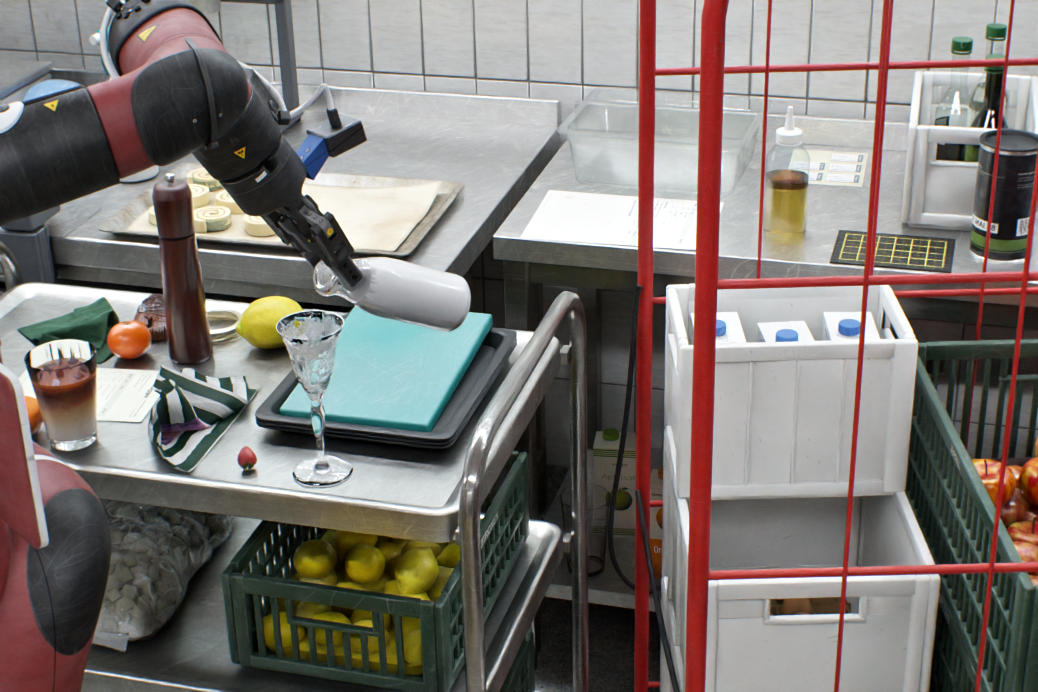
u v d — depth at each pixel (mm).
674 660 2348
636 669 2648
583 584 2574
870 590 2069
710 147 1543
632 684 3073
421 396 2184
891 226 2717
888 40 2210
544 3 3134
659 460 3392
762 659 2121
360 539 2360
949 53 2971
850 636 2107
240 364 2365
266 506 2038
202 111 1413
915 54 2988
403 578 2280
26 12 3442
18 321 2511
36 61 3359
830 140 3061
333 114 1652
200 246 2713
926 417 2242
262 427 2163
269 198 1613
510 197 2923
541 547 2491
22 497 1421
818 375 2172
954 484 2112
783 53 3052
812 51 3036
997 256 2569
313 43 3297
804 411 2194
